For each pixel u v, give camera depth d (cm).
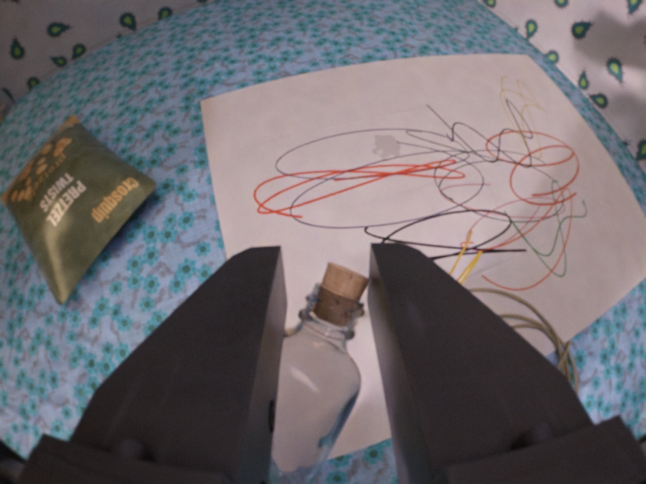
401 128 33.7
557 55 40.6
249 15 44.1
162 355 5.6
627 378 22.5
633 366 22.9
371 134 33.2
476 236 28.7
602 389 22.4
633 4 21.7
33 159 27.6
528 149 33.3
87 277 26.7
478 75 38.5
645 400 21.2
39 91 39.8
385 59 38.8
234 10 45.1
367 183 30.7
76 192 25.3
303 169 31.3
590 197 31.0
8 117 37.8
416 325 6.3
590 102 38.8
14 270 26.7
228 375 5.3
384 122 33.9
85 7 34.7
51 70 40.6
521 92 37.7
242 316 6.7
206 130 33.5
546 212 30.0
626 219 30.0
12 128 36.4
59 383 22.5
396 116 34.4
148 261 27.5
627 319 25.1
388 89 36.2
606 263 27.7
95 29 39.6
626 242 28.7
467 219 29.4
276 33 41.4
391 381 6.5
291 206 29.7
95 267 27.2
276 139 32.8
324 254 27.9
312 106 34.8
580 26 32.9
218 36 41.6
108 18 39.3
